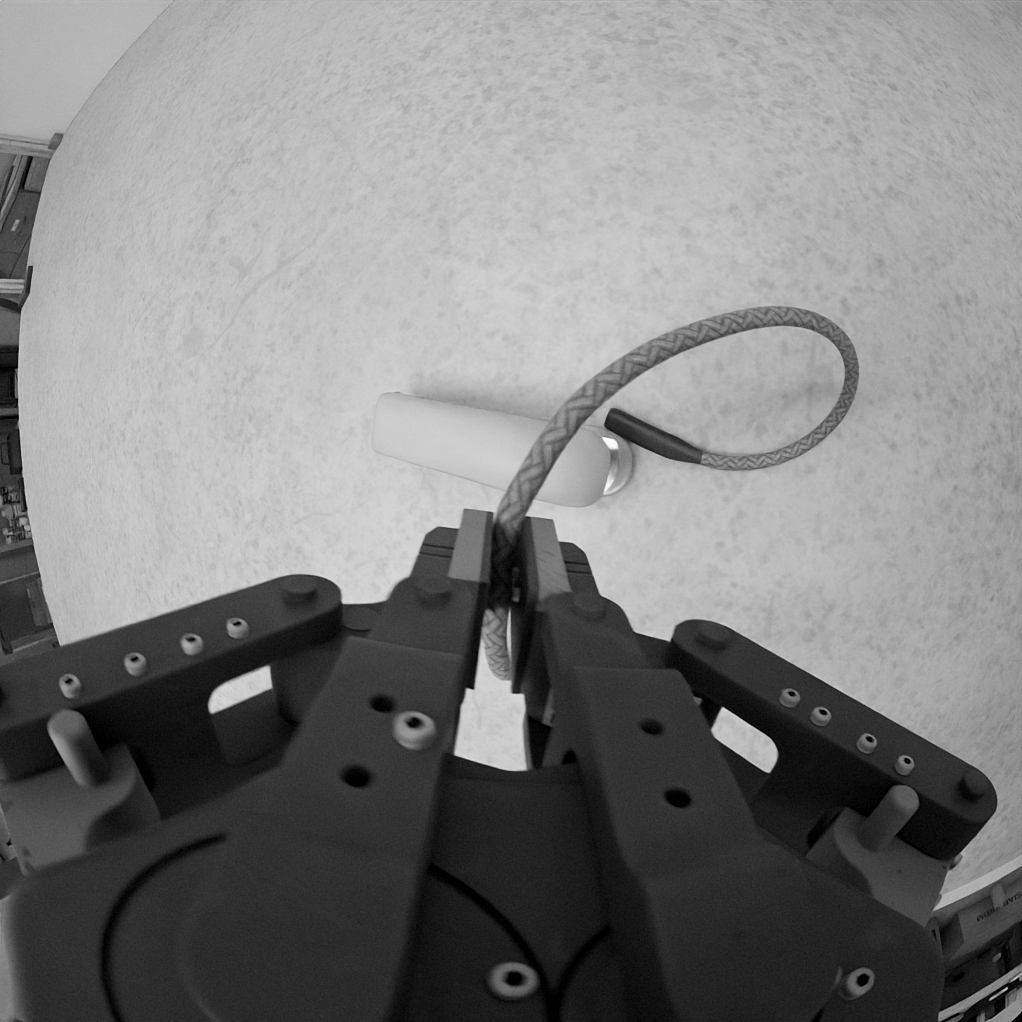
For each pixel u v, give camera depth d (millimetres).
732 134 182
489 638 115
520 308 234
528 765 68
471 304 243
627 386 222
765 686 56
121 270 367
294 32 261
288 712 64
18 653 2116
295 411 292
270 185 281
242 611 58
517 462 182
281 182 278
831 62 147
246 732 60
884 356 175
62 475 467
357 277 264
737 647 65
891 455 180
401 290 255
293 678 62
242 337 303
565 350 230
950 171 135
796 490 200
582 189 214
